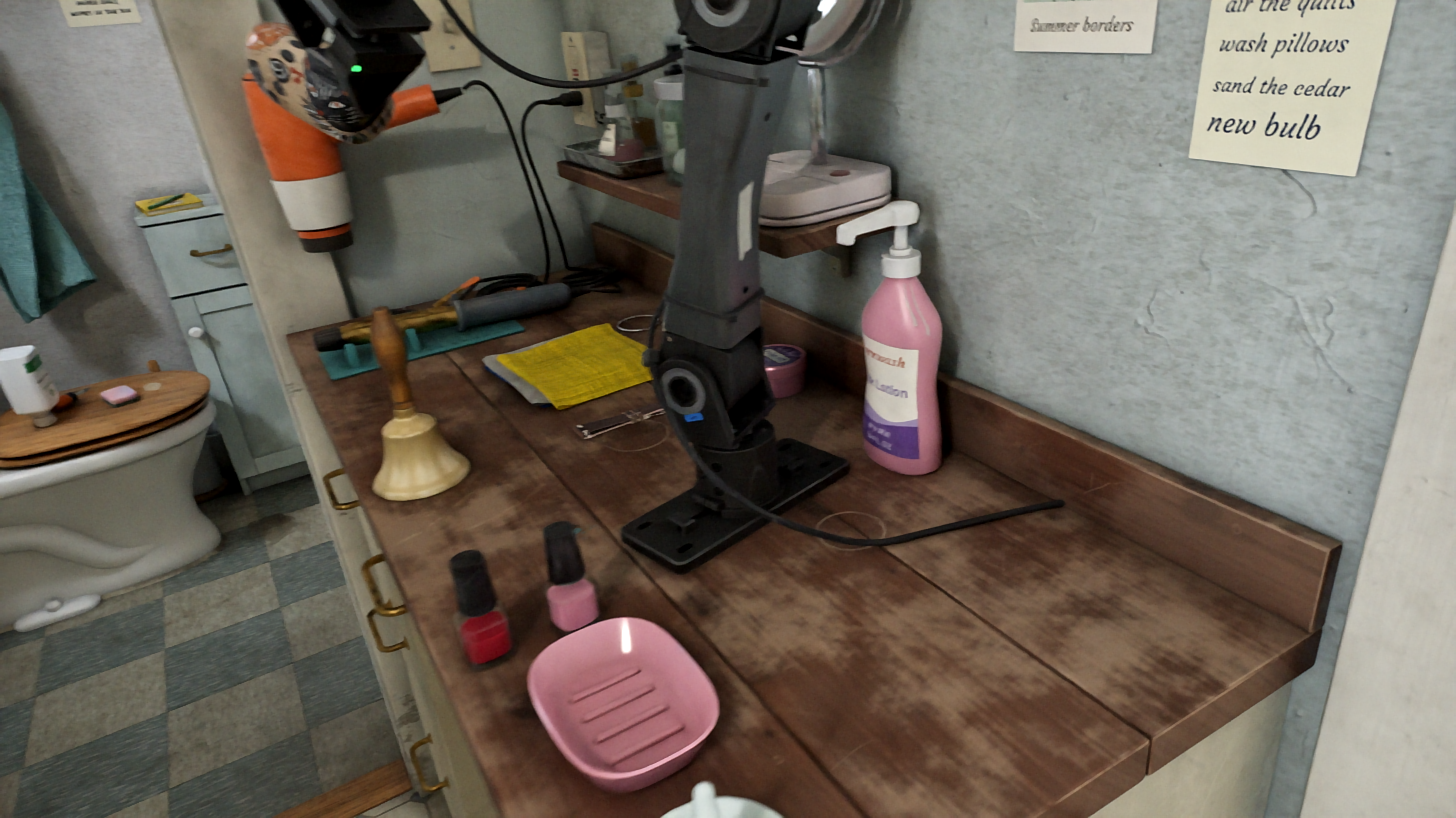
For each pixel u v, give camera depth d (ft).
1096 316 2.059
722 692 1.774
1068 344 2.152
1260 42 1.592
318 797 5.232
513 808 1.572
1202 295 1.823
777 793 1.549
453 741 3.710
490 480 2.626
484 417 3.019
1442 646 1.572
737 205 1.969
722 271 2.008
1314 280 1.633
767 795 1.547
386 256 4.145
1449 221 1.440
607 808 1.553
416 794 5.198
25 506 6.658
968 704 1.693
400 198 4.093
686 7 1.737
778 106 1.924
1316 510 1.755
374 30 2.183
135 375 7.630
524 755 1.676
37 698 6.270
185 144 7.996
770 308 3.204
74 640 6.813
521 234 4.427
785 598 2.018
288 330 3.981
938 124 2.310
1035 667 1.764
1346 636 1.710
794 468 2.417
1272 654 1.748
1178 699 1.665
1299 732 1.933
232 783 5.411
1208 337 1.838
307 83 2.487
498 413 3.042
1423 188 1.456
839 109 2.635
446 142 4.113
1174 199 1.815
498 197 4.312
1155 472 1.990
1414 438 1.509
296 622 6.747
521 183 4.345
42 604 7.070
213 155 3.632
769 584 2.068
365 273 4.124
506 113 4.204
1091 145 1.942
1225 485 1.905
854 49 2.302
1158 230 1.864
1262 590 1.844
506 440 2.850
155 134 7.869
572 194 4.491
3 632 6.985
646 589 2.092
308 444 4.187
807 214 2.315
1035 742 1.601
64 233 7.434
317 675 6.194
